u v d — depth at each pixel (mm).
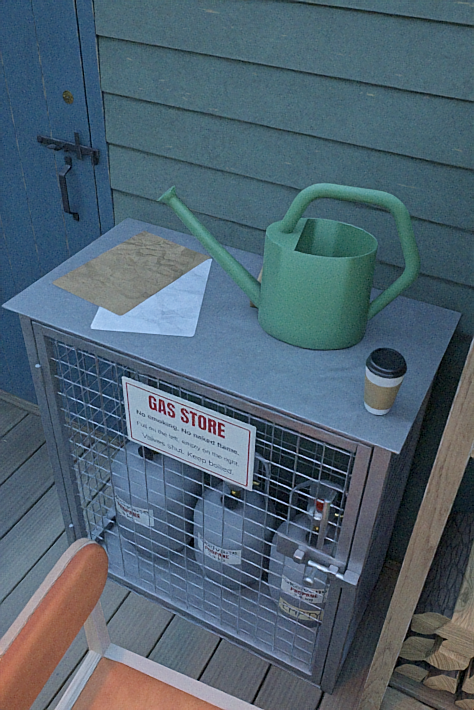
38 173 1765
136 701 1186
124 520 1825
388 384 1073
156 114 1499
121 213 1710
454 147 1232
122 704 1181
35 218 1867
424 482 1739
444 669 1478
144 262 1490
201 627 1777
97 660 1259
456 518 1592
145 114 1512
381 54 1204
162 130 1513
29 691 957
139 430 1411
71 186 1735
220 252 1264
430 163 1274
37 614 960
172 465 1763
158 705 1182
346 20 1202
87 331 1290
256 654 1722
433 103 1211
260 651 1695
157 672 1245
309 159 1384
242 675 1683
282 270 1192
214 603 1830
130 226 1624
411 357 1256
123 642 1741
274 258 1194
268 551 1785
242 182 1493
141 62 1443
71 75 1542
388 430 1103
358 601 1680
